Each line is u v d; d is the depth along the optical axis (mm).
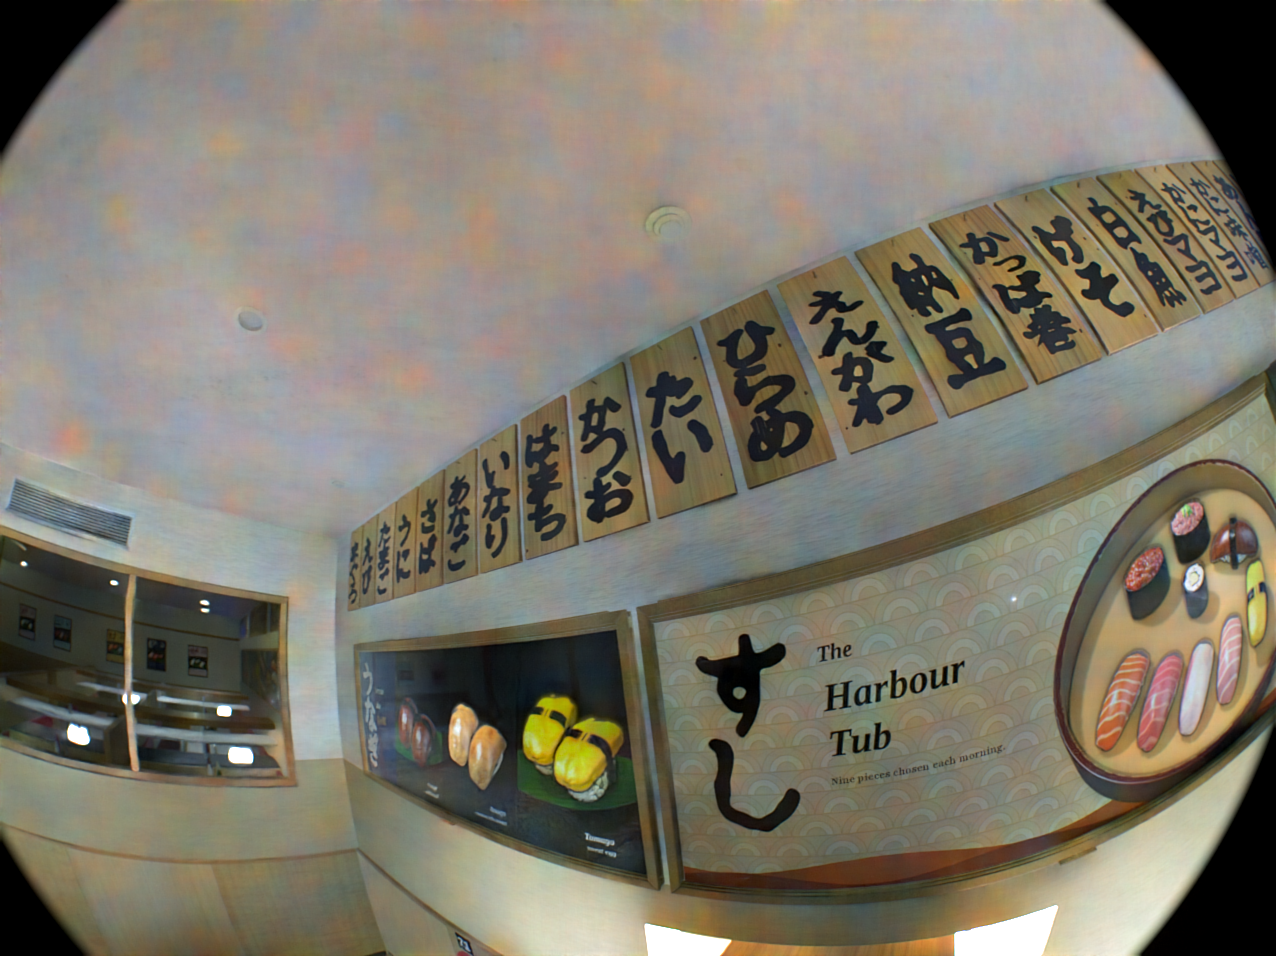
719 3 292
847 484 690
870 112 437
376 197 553
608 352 1093
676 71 416
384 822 1389
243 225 486
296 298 704
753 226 727
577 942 715
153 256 419
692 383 924
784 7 280
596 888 749
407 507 1638
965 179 514
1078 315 410
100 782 530
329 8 194
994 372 522
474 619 1230
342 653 1906
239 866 932
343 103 361
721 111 485
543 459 1167
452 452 1490
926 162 507
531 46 358
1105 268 338
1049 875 213
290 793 1411
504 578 1184
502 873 928
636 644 878
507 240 717
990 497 518
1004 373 509
